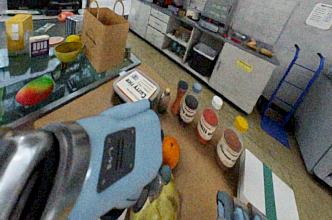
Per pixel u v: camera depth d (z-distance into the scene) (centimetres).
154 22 213.9
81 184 7.9
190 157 33.2
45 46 52.2
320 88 125.5
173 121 40.8
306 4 141.2
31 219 5.9
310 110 126.2
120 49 56.2
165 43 216.1
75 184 7.4
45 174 6.7
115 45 53.0
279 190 28.5
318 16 135.9
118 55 56.5
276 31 157.6
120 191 10.3
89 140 9.8
